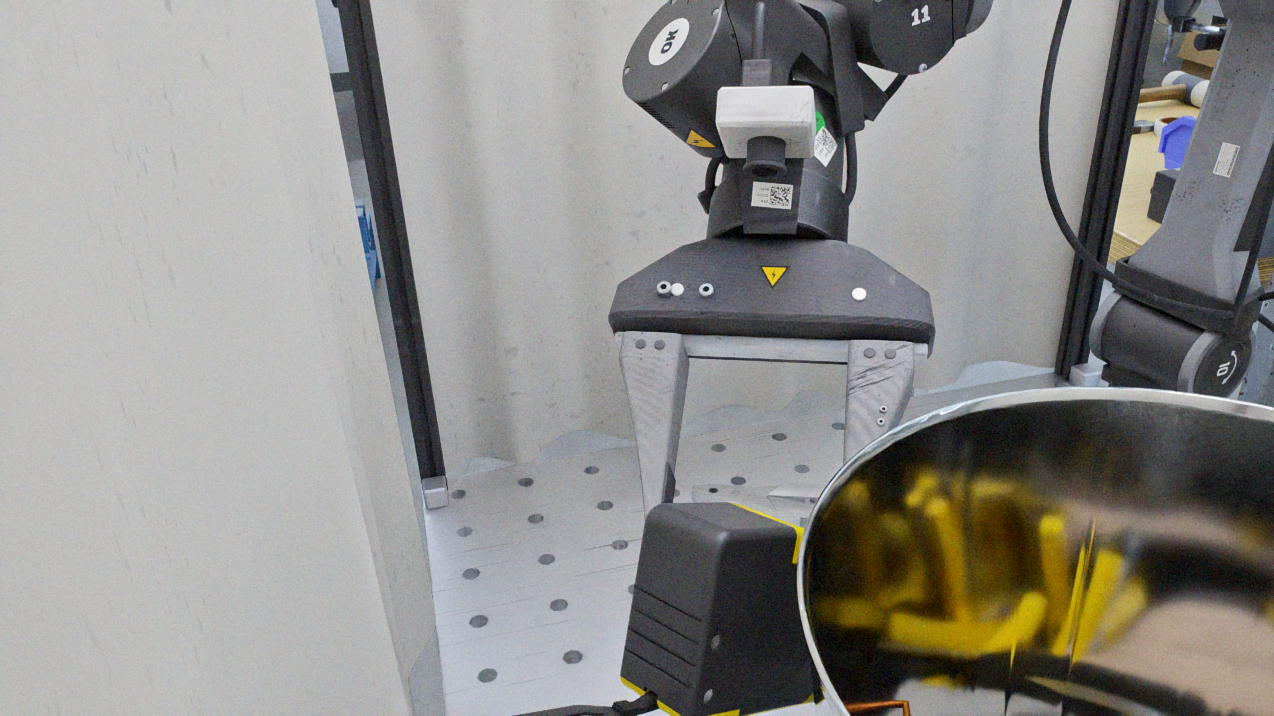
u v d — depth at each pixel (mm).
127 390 171
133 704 122
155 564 159
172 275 217
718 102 383
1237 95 610
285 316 268
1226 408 371
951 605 410
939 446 378
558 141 754
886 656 397
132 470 161
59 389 113
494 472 826
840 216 438
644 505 394
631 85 439
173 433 201
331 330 419
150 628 132
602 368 838
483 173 721
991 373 1474
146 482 172
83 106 174
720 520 364
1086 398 383
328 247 508
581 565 718
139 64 207
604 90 721
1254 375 1030
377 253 3293
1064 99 828
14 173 116
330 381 299
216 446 235
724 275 426
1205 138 631
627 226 769
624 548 745
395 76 684
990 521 401
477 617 678
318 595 293
